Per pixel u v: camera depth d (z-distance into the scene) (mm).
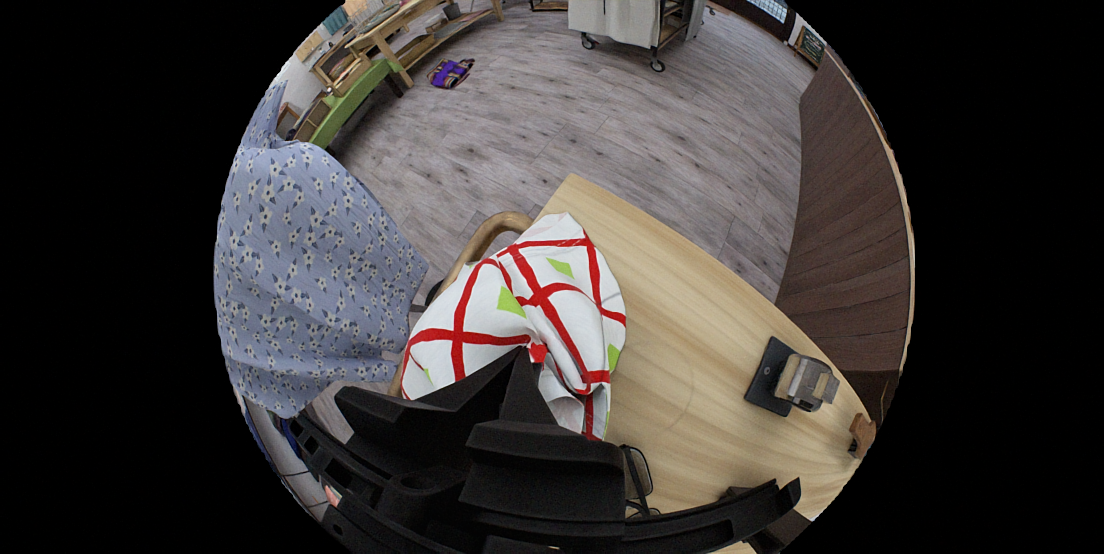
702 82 1189
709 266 162
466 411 70
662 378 152
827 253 605
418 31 1782
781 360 139
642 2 669
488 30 1503
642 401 150
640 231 170
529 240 164
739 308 155
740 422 138
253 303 144
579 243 168
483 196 1132
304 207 211
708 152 1087
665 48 1279
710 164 1074
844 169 520
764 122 1107
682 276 163
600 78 1229
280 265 190
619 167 1103
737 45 1303
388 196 1202
